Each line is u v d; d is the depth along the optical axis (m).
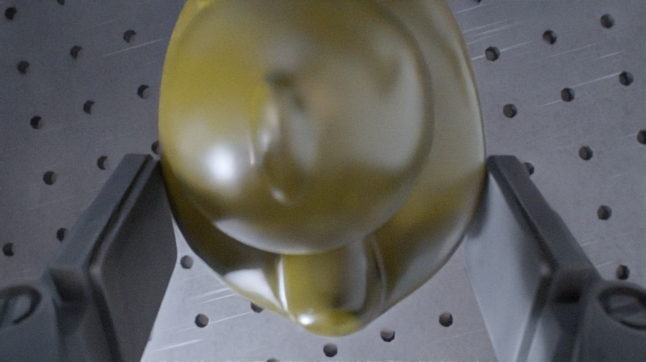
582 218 0.425
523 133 0.431
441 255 0.109
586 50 0.432
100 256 0.084
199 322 0.446
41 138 0.452
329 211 0.066
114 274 0.089
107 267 0.086
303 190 0.063
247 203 0.066
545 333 0.086
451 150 0.105
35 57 0.457
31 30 0.458
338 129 0.062
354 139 0.063
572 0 0.435
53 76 0.455
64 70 0.455
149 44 0.452
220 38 0.064
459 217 0.108
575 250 0.084
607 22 0.444
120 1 0.456
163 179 0.114
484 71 0.436
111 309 0.088
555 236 0.088
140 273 0.102
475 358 0.423
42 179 0.450
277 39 0.062
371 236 0.105
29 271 0.446
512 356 0.096
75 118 0.452
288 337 0.431
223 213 0.070
